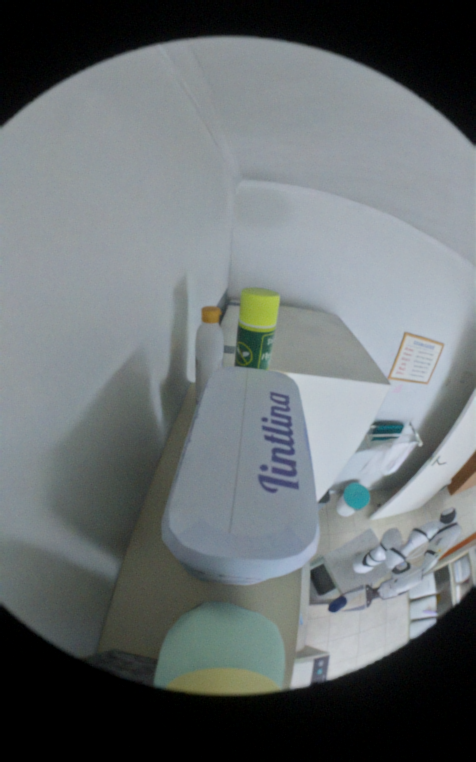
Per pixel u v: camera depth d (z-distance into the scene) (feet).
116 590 0.499
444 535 1.316
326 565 2.902
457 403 4.180
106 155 0.333
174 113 0.495
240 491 0.421
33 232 0.248
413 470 5.862
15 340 0.276
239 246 3.320
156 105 0.364
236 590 0.594
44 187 0.217
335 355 2.215
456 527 1.275
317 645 1.796
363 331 3.739
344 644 1.545
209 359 1.238
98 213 0.422
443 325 3.279
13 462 0.258
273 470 0.468
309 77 0.280
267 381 0.759
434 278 2.867
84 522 0.465
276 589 0.592
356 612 2.509
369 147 0.809
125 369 0.756
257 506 0.391
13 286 0.245
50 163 0.192
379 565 2.507
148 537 0.782
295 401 0.692
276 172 2.095
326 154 1.220
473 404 2.650
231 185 2.346
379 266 3.078
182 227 1.065
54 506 0.355
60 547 0.324
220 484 0.433
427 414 4.504
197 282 1.608
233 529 0.346
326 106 0.504
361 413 2.018
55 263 0.341
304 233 3.061
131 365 0.800
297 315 3.185
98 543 0.509
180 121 0.578
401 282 3.115
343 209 2.711
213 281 2.240
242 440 0.541
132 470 0.844
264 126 0.940
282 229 3.084
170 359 1.256
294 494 0.414
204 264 1.730
